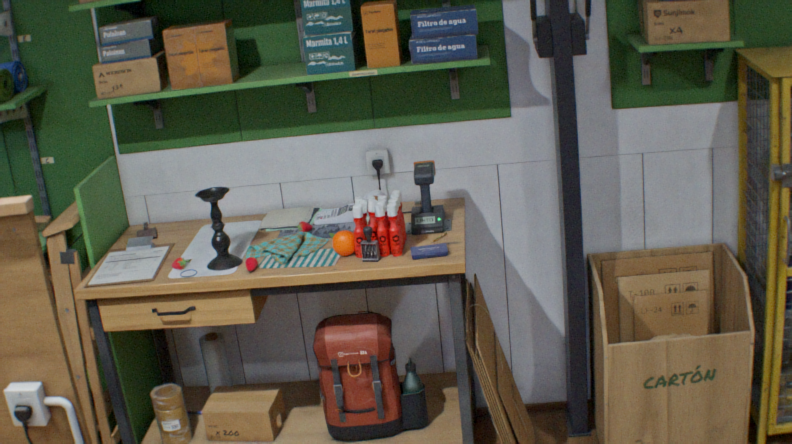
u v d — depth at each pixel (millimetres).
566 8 2937
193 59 3014
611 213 3361
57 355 1801
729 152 3251
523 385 3618
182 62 3020
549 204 3368
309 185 3411
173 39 2995
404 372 3635
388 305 3545
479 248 3443
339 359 3070
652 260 3366
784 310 3052
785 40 3089
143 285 2929
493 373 3078
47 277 1757
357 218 2897
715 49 2989
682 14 2864
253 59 3262
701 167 3278
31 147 3425
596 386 3354
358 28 3200
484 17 3155
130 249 3215
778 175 2787
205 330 3639
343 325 3093
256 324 3613
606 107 3234
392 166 3365
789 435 3226
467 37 2929
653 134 3253
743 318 3077
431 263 2840
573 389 3385
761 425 3139
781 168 2810
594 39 3159
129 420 3171
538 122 3272
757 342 3452
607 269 3387
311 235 3123
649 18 2882
